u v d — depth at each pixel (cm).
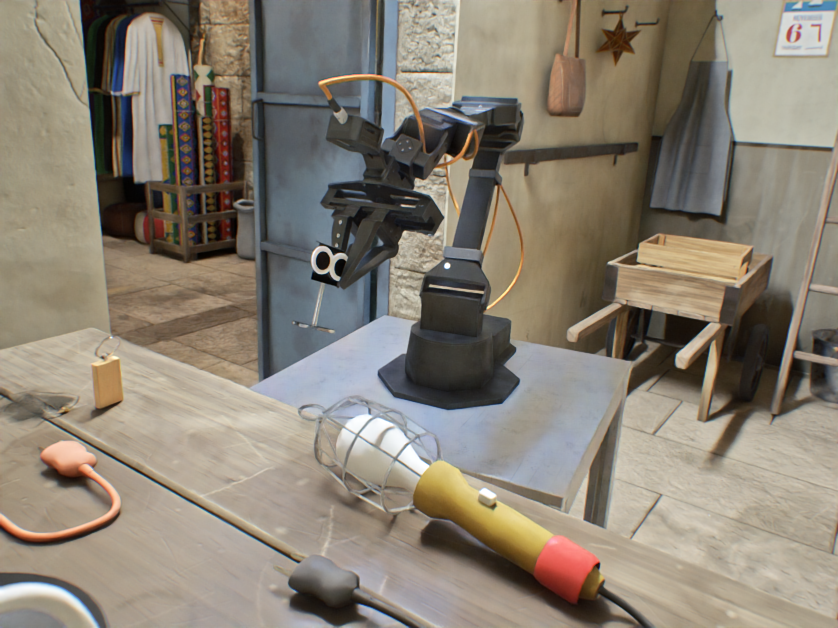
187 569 48.8
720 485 228.6
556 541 47.9
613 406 105.8
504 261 242.6
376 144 70.6
